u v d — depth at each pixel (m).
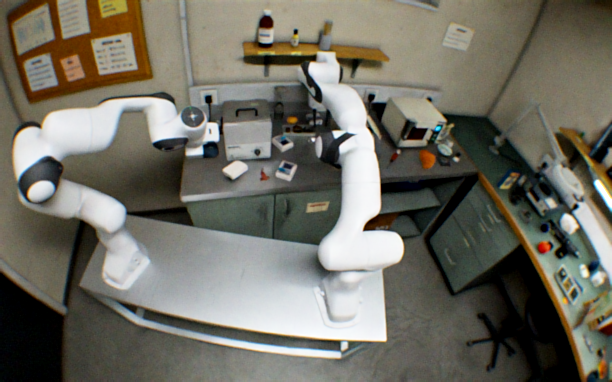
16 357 0.654
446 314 1.706
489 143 1.657
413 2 1.123
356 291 0.916
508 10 1.189
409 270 1.914
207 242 1.078
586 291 0.946
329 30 1.113
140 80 1.138
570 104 1.184
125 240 0.850
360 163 0.729
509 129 1.441
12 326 0.725
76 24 0.792
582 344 0.749
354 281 0.819
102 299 0.957
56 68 0.895
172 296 0.907
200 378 1.268
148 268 0.958
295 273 1.048
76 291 1.406
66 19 0.748
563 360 1.140
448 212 2.350
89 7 0.765
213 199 1.127
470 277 1.552
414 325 1.638
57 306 1.207
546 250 1.044
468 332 1.622
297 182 1.166
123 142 1.374
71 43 0.846
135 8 0.857
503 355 1.503
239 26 1.084
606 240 0.977
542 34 1.240
